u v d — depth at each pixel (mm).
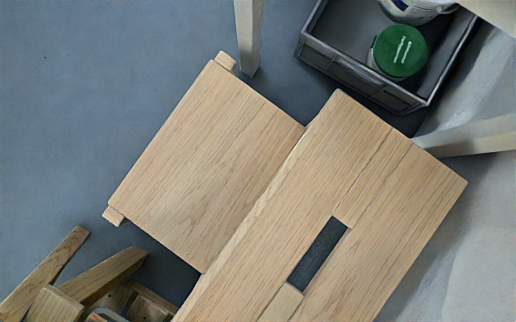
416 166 589
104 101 1058
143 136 1054
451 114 909
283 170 590
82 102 1058
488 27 1003
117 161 1052
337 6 1051
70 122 1056
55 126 1056
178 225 817
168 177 821
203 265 815
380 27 1049
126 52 1062
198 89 826
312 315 583
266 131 823
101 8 1066
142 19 1064
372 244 586
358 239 586
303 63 1059
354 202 588
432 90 889
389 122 1053
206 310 584
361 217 588
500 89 748
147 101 1057
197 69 1059
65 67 1061
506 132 522
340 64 952
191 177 820
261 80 1058
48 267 744
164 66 1060
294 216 588
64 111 1057
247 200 818
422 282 622
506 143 546
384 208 588
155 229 817
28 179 1052
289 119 823
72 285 661
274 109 824
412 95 884
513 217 509
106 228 1047
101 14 1065
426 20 1015
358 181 589
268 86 1057
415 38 951
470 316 482
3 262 1045
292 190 589
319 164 590
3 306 567
